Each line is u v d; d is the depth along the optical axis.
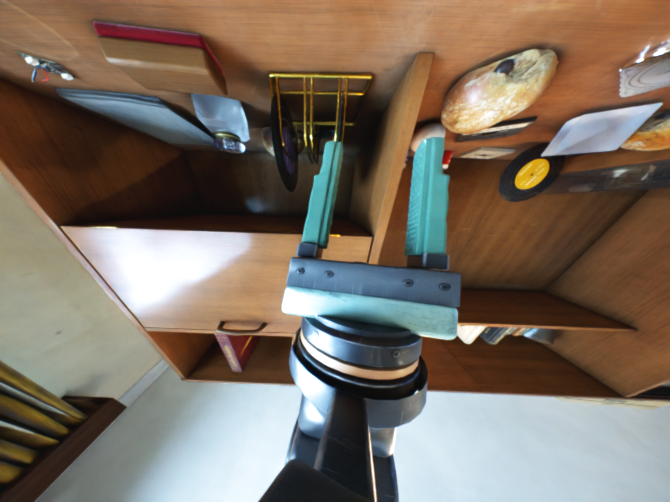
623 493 0.659
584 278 0.623
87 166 0.291
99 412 0.644
